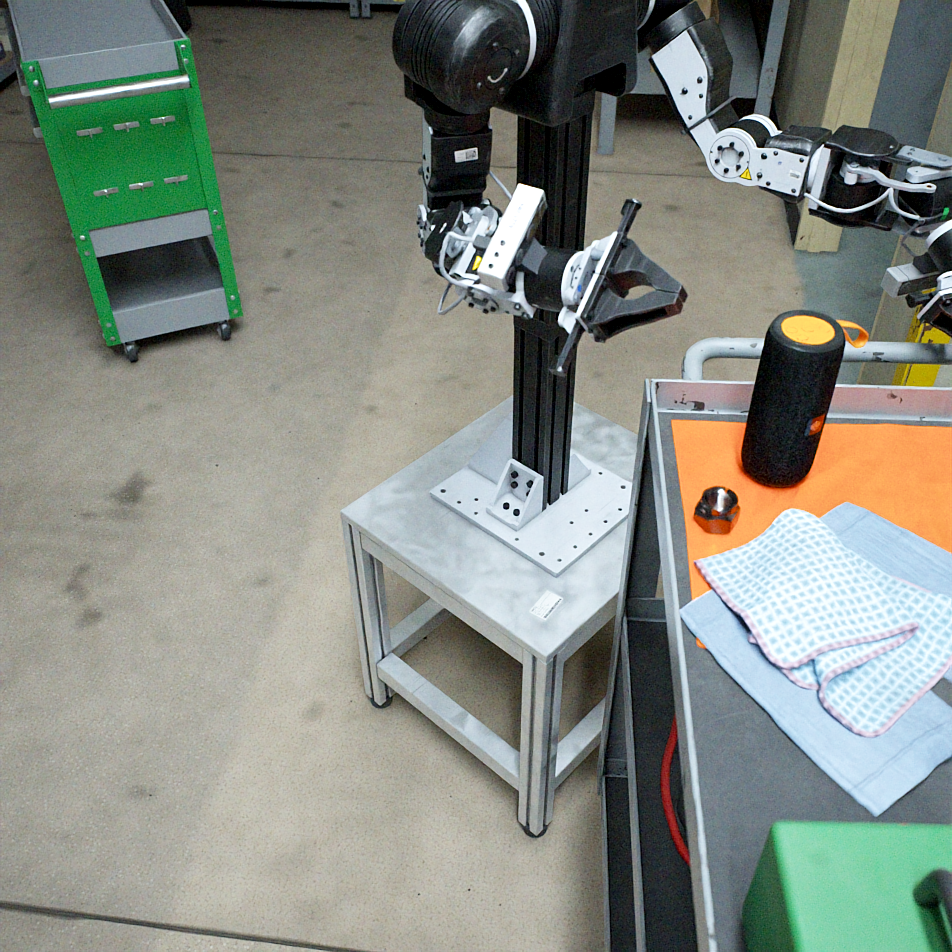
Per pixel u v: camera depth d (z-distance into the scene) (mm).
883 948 519
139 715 1782
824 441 1021
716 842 695
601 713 1611
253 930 1492
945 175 1047
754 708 778
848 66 2661
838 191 1101
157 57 2171
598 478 1523
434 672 1847
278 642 1904
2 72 3964
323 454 2321
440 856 1577
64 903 1526
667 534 870
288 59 4319
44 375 2570
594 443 1602
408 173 3451
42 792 1669
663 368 2566
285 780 1681
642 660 1237
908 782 720
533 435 1391
